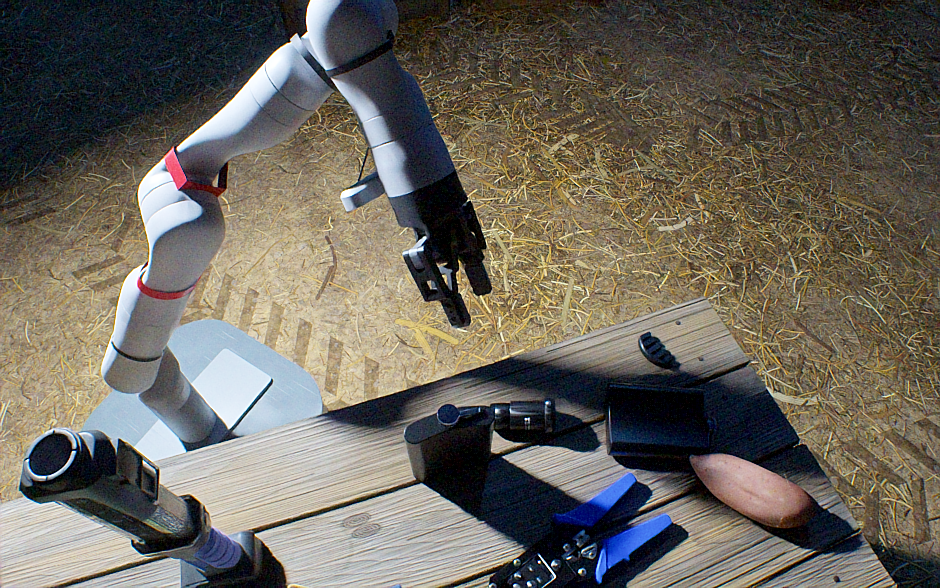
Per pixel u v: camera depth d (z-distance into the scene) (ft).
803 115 7.699
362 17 1.581
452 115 7.503
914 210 6.587
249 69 8.228
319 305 5.677
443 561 1.987
